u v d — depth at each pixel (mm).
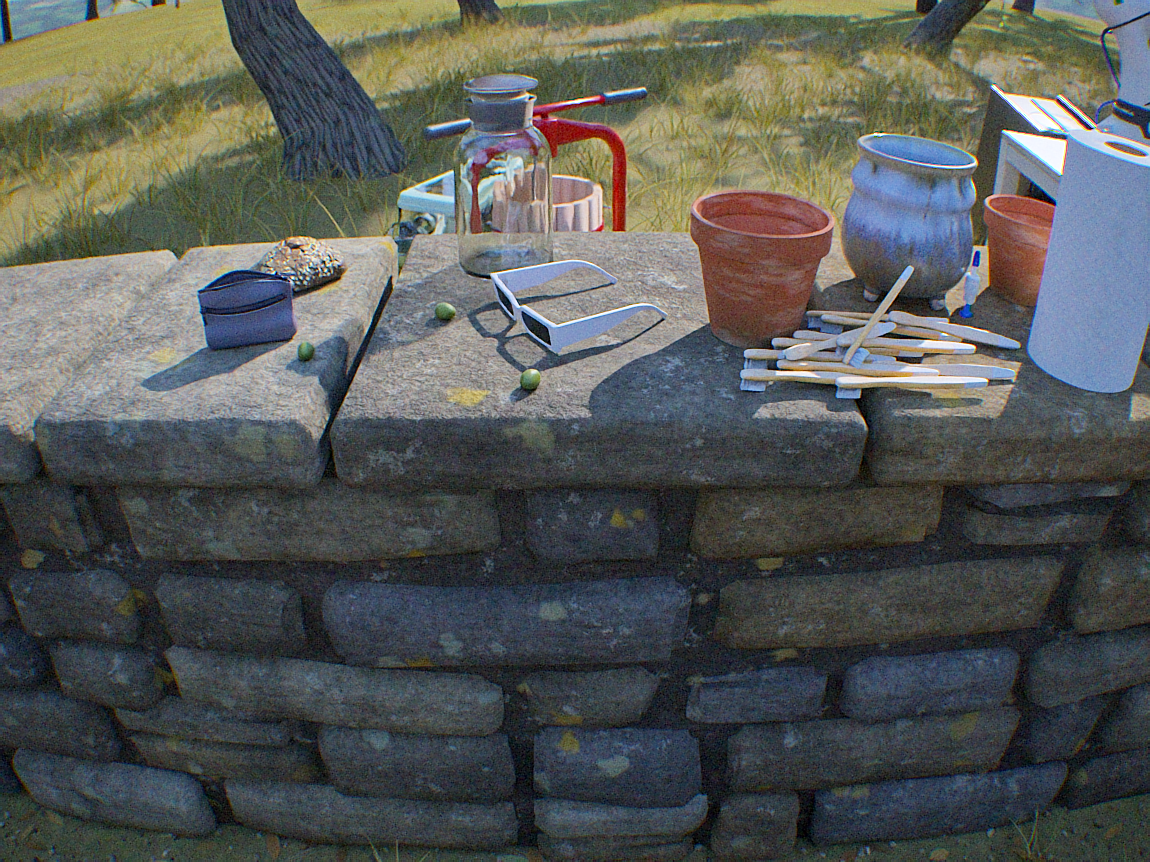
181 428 735
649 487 766
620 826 1074
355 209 3373
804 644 902
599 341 839
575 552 821
